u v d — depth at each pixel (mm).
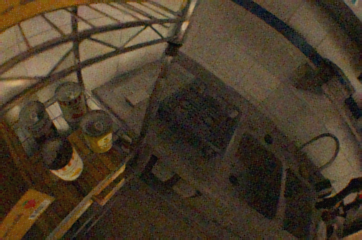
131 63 748
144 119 363
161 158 591
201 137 581
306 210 732
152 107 321
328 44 458
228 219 645
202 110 823
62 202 393
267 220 553
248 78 822
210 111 828
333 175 768
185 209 1100
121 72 730
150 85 787
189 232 1138
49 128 321
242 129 860
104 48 519
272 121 884
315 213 684
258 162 954
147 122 368
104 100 608
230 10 645
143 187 1246
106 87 656
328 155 738
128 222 1019
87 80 557
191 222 1202
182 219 1193
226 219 658
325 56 500
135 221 1045
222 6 652
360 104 463
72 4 91
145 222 1069
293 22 511
